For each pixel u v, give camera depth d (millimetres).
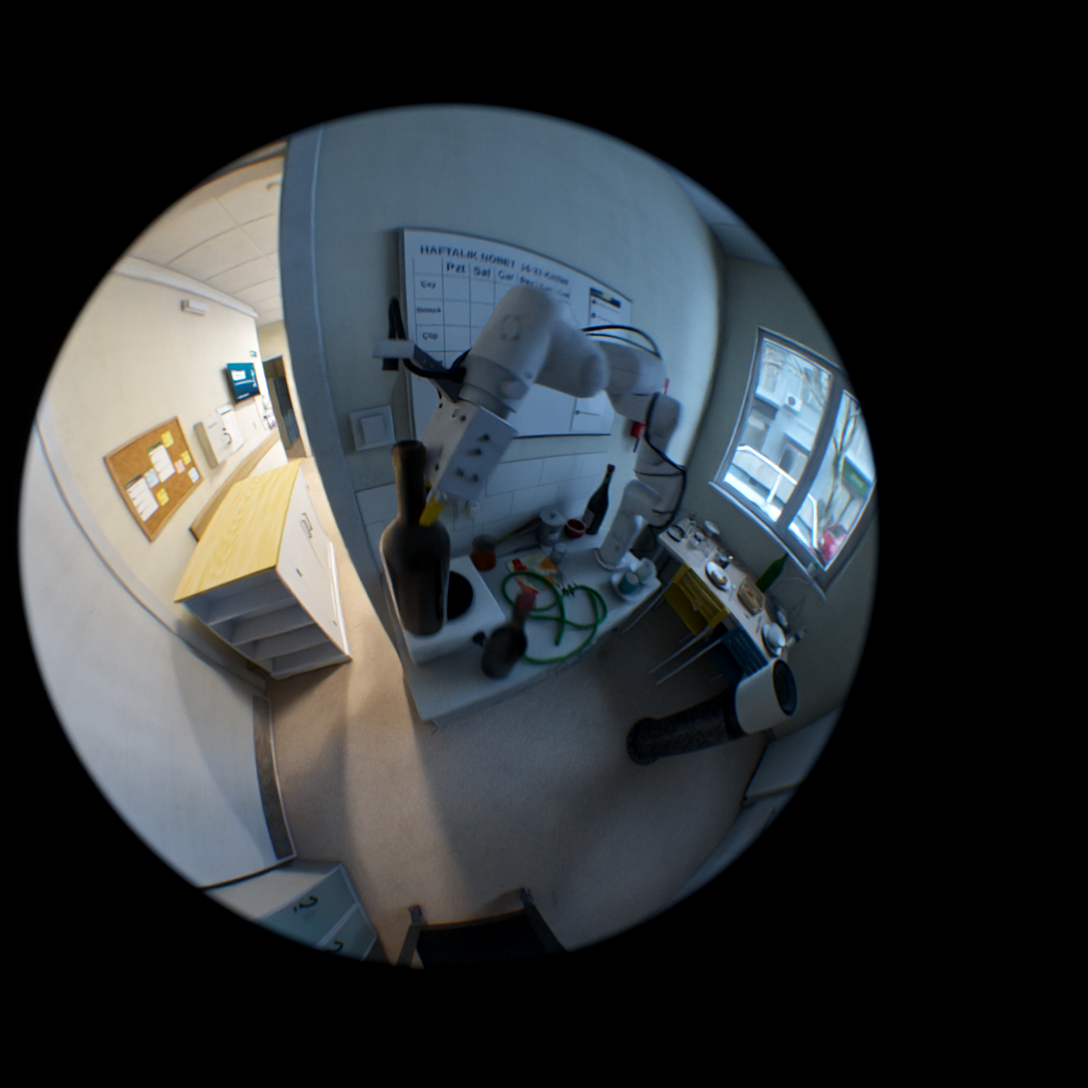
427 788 776
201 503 1045
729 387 631
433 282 286
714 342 518
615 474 867
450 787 781
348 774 796
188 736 345
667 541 1025
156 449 600
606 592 641
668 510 458
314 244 167
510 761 873
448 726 1045
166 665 416
